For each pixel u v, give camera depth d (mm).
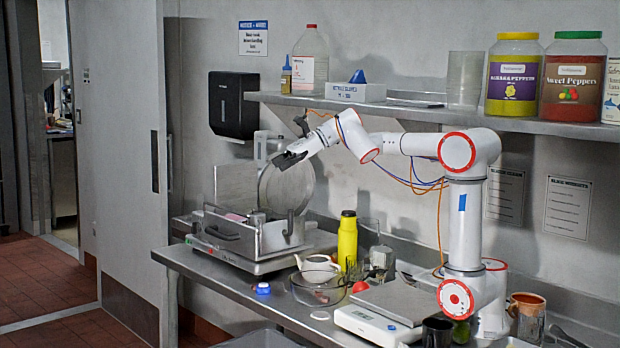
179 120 3878
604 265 2049
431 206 2519
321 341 1954
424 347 1820
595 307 2056
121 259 4020
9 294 4608
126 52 3661
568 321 2112
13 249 5592
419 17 2468
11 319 4200
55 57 7513
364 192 2783
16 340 3911
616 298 2035
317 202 3020
